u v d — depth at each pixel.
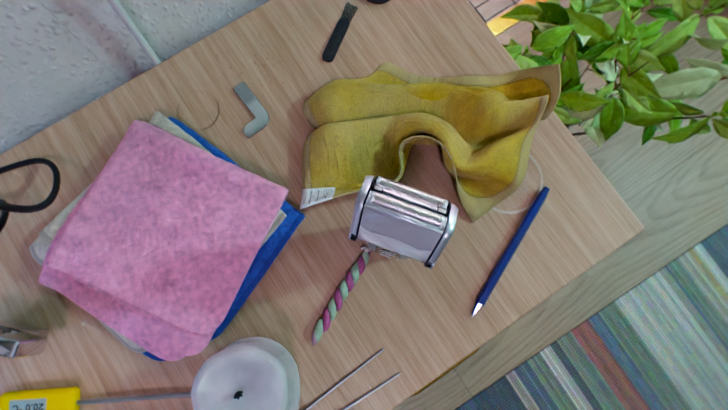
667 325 1.171
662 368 1.152
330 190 0.436
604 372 1.148
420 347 0.423
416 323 0.427
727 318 1.176
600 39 0.675
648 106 0.701
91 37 0.416
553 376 1.145
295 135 0.458
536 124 0.419
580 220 0.446
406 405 1.133
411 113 0.437
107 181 0.419
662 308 1.178
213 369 0.350
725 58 0.720
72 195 0.445
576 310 1.179
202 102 0.463
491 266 0.437
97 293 0.410
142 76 0.468
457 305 0.430
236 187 0.417
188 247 0.410
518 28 1.321
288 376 0.375
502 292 0.433
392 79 0.468
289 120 0.461
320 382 0.416
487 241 0.441
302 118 0.462
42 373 0.415
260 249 0.422
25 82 0.417
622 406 1.134
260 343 0.401
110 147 0.454
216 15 0.484
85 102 0.482
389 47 0.477
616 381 1.145
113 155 0.425
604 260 1.203
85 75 0.450
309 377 0.417
